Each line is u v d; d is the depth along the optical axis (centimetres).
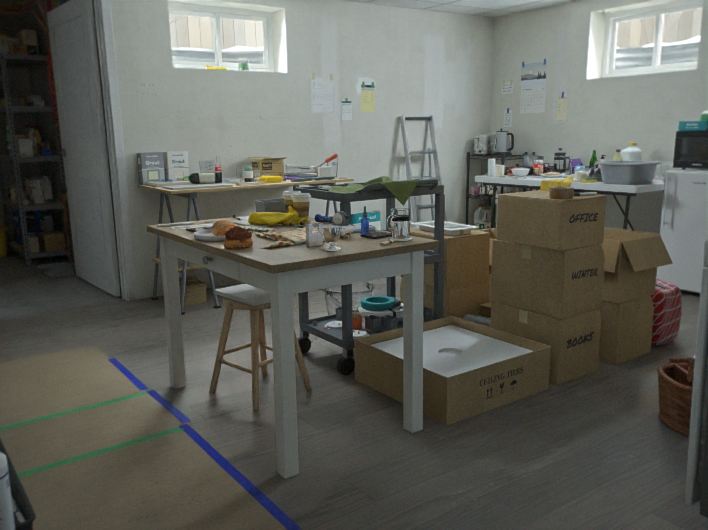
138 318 422.7
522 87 609.8
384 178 326.9
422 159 603.7
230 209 501.1
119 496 217.3
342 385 306.9
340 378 315.5
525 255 308.0
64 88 500.4
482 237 361.0
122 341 377.0
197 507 210.0
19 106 573.6
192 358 346.7
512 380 283.5
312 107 528.2
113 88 437.7
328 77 532.5
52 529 200.5
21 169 661.0
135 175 456.1
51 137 627.2
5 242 640.2
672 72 498.1
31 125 660.0
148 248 469.4
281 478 226.4
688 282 452.9
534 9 587.9
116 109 440.8
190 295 450.8
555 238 292.4
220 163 490.6
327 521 201.4
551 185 506.1
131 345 369.6
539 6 575.5
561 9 567.0
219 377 319.4
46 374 327.7
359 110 555.0
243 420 271.8
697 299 447.7
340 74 538.6
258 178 464.4
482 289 367.8
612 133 543.4
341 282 227.7
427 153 588.5
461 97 619.3
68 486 224.2
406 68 576.6
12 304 462.6
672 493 214.8
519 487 218.8
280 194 524.0
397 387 287.3
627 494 214.3
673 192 452.9
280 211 318.7
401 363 282.7
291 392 221.7
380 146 573.7
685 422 252.2
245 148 500.3
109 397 297.8
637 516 202.4
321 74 528.4
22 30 583.2
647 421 266.1
